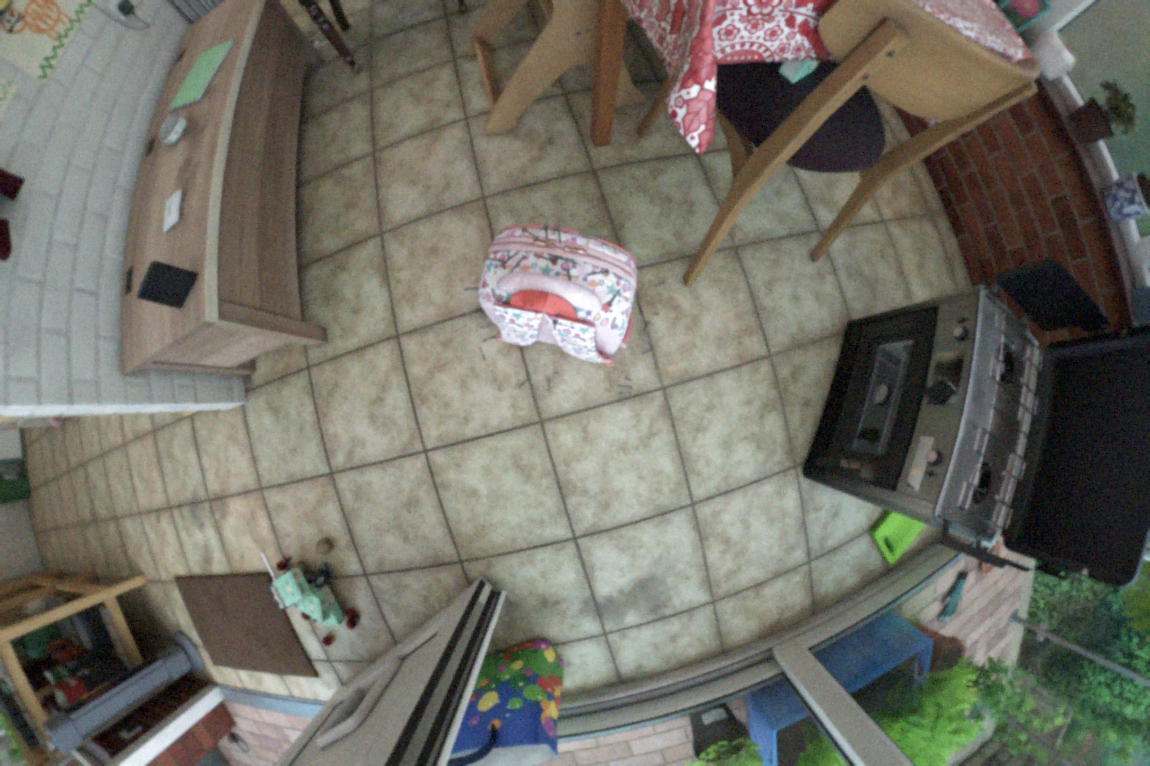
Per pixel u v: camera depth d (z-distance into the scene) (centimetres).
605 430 92.3
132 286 49.1
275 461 91.6
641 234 95.1
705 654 88.4
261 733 84.4
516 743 51.9
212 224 50.8
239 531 90.1
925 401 56.1
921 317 63.2
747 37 27.7
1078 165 37.7
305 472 91.4
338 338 93.7
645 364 93.2
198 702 70.8
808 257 94.9
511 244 54.0
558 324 54.6
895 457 59.5
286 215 81.2
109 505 89.5
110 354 46.2
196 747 59.0
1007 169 63.9
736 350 93.4
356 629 88.6
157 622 86.4
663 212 95.5
